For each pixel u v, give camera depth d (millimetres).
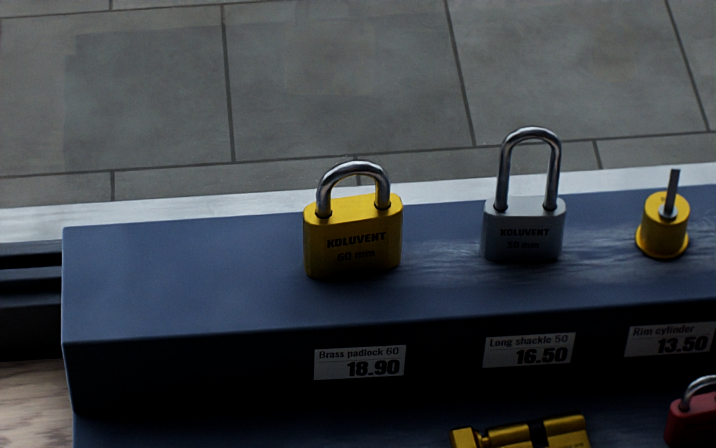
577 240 1176
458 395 1181
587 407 1170
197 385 1166
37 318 1274
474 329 1143
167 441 1164
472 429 1146
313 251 1143
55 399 1277
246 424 1171
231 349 1143
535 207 1141
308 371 1162
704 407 1125
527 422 1145
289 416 1174
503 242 1152
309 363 1156
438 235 1183
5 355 1300
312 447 1157
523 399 1176
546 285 1150
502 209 1140
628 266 1159
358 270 1158
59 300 1267
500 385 1185
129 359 1144
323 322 1136
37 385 1286
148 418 1177
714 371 1185
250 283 1160
